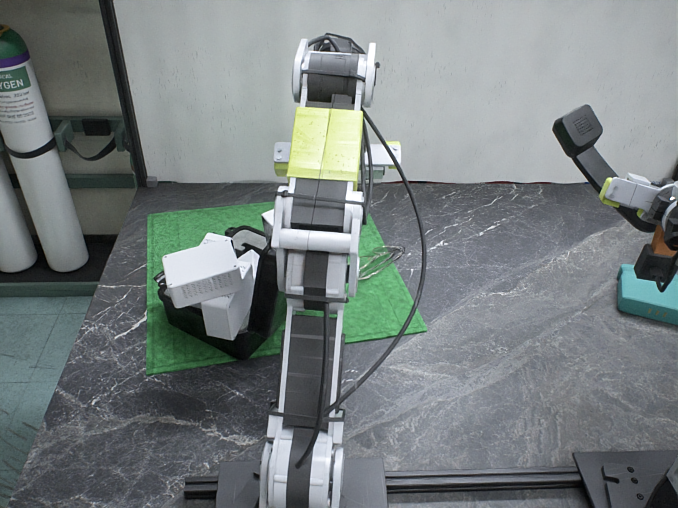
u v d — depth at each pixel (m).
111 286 1.020
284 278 0.580
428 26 1.116
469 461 0.775
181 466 0.756
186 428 0.801
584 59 1.168
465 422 0.823
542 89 1.202
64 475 0.741
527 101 1.222
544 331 0.969
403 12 1.092
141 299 0.997
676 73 1.194
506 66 1.167
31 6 1.722
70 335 1.932
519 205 1.264
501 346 0.939
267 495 0.562
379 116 1.223
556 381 0.886
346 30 1.109
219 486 0.708
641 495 0.706
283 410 0.582
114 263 1.068
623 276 1.036
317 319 0.587
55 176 1.901
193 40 1.102
